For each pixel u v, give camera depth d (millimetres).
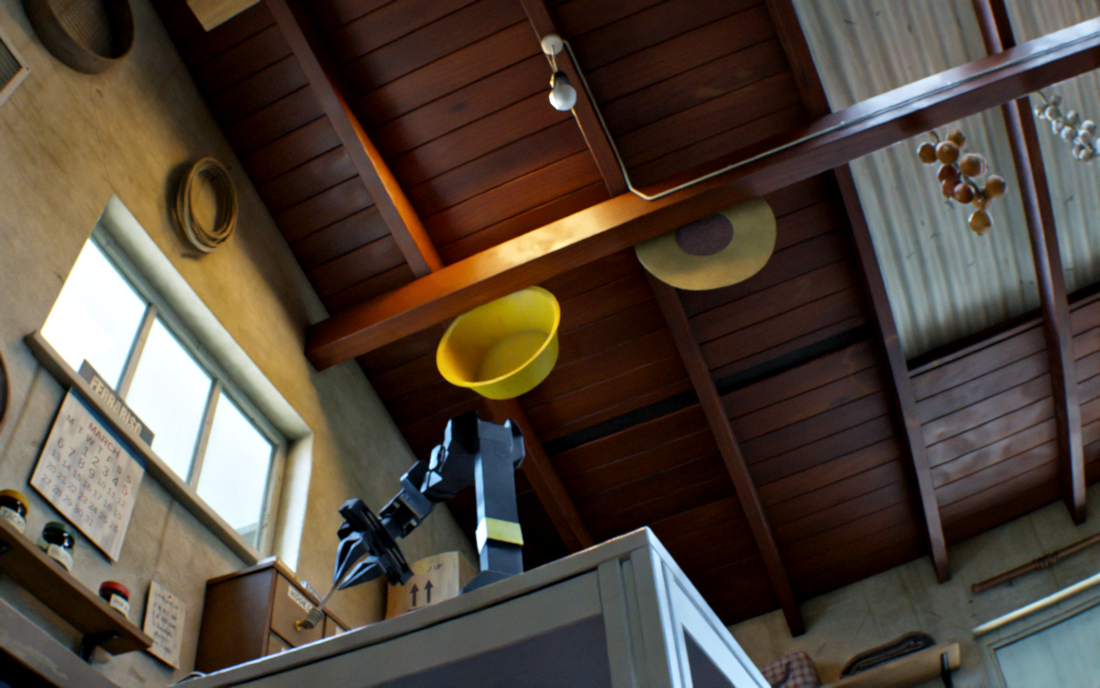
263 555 2258
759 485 3164
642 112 2549
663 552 620
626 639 557
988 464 3073
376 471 2841
